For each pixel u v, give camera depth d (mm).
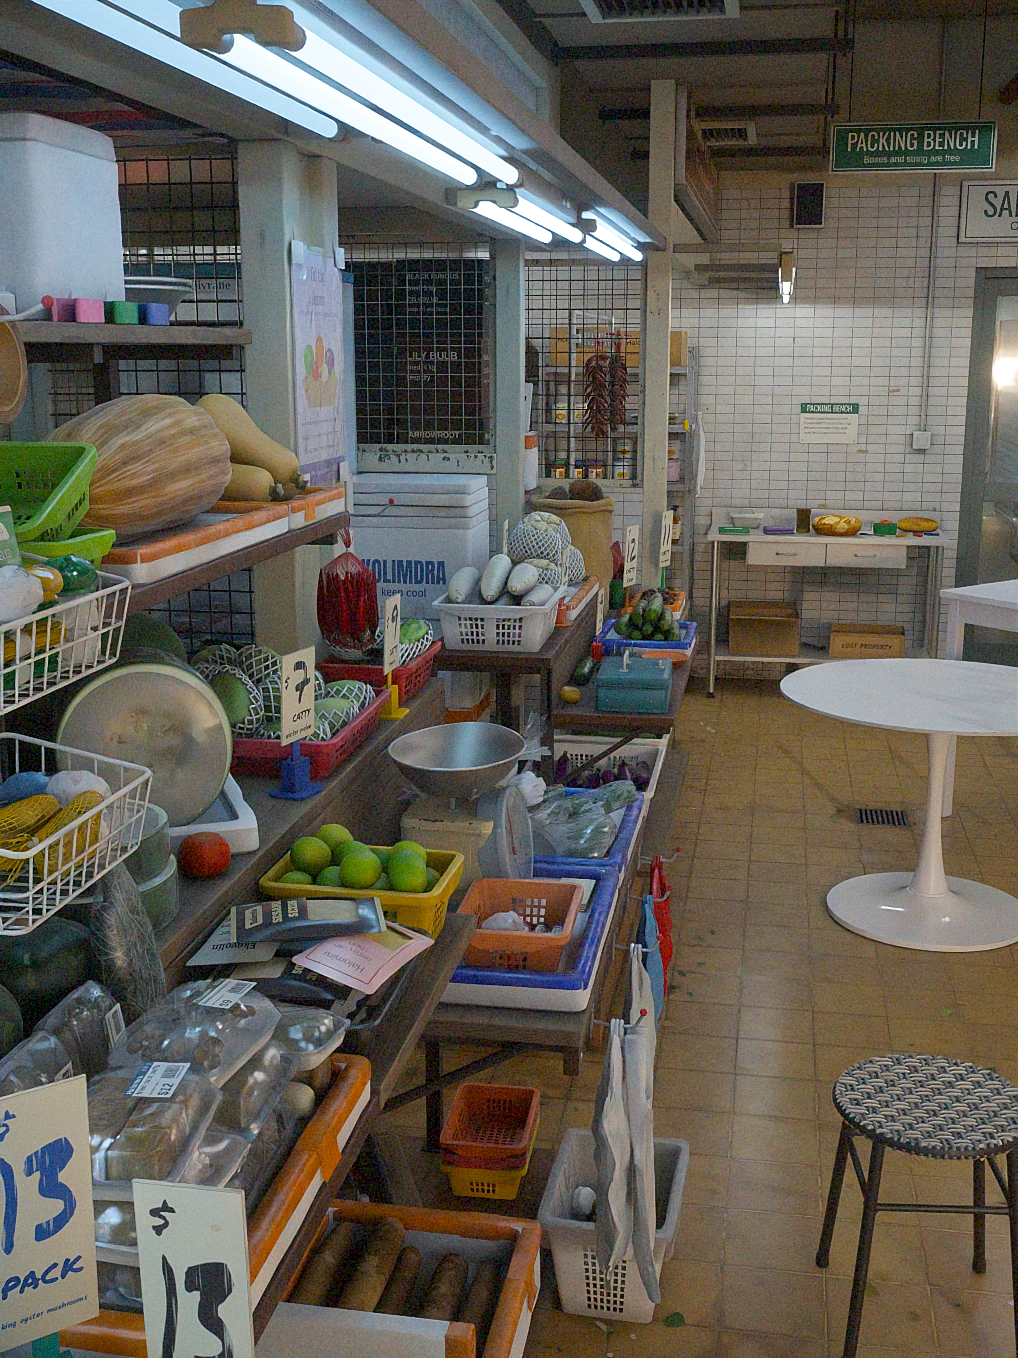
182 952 1619
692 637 4369
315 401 2562
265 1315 1176
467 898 2146
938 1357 2652
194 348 2391
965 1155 2493
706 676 8162
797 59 4600
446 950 1861
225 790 1993
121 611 1617
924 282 7519
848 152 6559
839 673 4834
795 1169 3261
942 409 7637
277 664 2327
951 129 6464
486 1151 2797
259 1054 1329
